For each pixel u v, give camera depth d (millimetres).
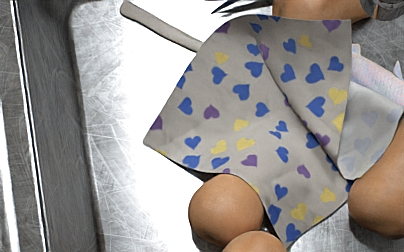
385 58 818
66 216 682
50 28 769
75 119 796
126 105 818
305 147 793
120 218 790
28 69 658
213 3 841
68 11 839
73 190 727
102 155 806
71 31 839
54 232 635
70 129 765
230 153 776
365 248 772
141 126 812
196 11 840
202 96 815
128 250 782
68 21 840
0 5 663
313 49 776
